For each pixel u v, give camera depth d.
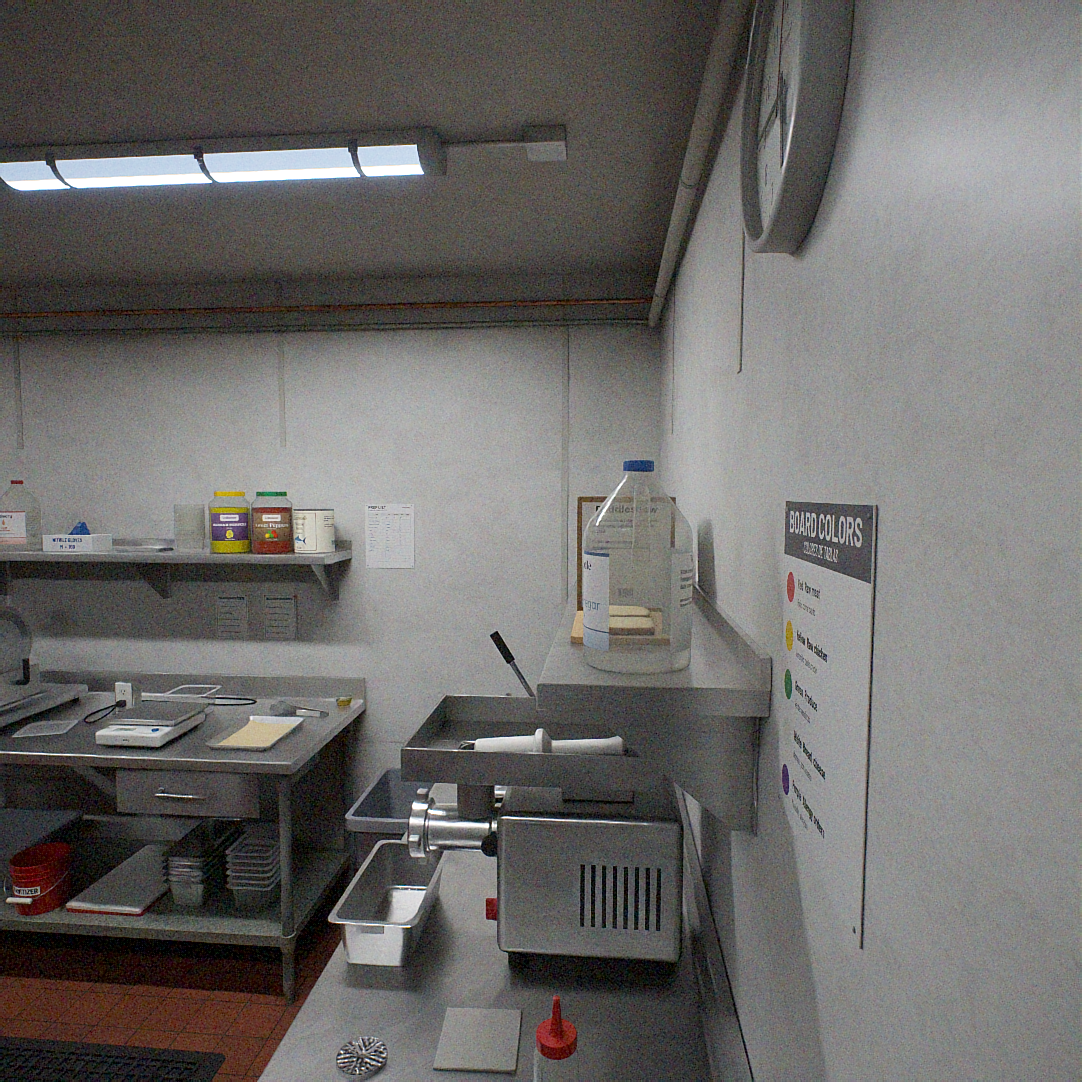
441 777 1.298
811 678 0.722
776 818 0.879
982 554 0.401
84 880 2.883
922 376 0.479
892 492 0.528
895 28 0.530
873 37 0.575
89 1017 2.475
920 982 0.475
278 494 2.897
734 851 1.163
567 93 1.610
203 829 2.939
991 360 0.393
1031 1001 0.351
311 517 2.858
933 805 0.458
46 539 2.985
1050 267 0.341
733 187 1.225
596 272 2.921
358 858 2.661
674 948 1.329
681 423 2.071
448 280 2.987
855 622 0.595
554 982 1.334
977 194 0.410
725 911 1.245
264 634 3.166
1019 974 0.362
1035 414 0.352
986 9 0.401
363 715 3.156
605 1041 1.191
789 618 0.811
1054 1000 0.333
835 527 0.649
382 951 1.369
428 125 1.751
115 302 3.128
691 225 1.857
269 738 2.637
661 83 1.569
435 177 2.041
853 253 0.618
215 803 2.491
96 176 1.882
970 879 0.411
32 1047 2.327
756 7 0.836
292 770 2.419
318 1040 1.192
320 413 3.078
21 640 3.096
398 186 2.101
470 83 1.571
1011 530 0.372
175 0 1.307
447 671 3.107
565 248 2.634
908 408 0.501
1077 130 0.322
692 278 1.825
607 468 2.981
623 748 1.311
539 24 1.372
